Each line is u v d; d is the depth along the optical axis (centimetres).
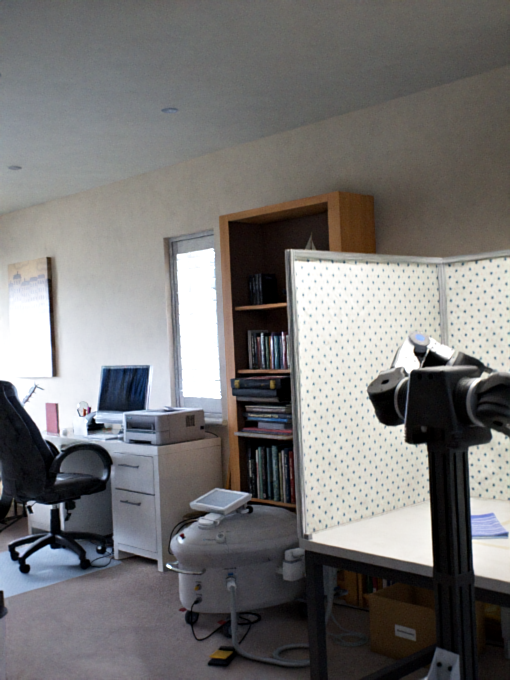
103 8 285.5
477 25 317.6
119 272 588.5
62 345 647.2
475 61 360.3
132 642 368.3
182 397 550.5
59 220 644.2
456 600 173.5
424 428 177.8
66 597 438.9
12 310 695.1
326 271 262.4
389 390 184.2
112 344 597.8
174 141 479.0
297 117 438.8
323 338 260.5
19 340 688.2
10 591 453.5
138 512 493.3
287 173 467.2
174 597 430.3
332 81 379.3
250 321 470.2
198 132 460.8
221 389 513.8
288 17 301.0
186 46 325.8
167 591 441.2
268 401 438.4
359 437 270.7
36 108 400.7
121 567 492.9
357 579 403.3
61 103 394.4
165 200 547.8
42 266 657.1
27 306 676.6
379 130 420.1
